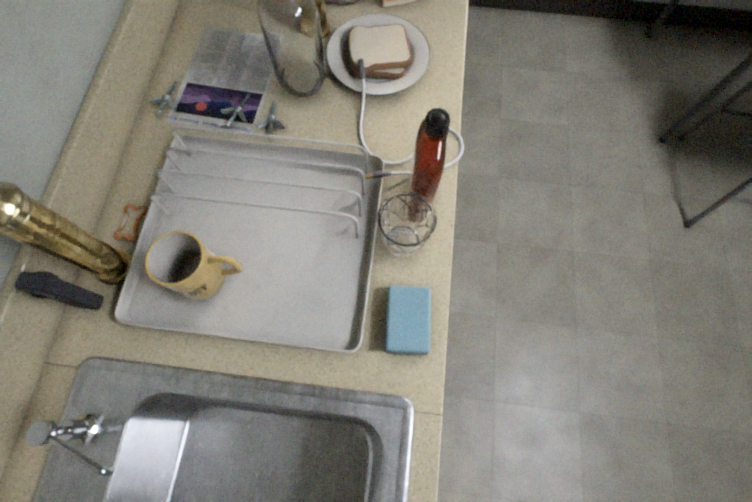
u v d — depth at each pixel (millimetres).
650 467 1387
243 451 730
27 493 559
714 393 1465
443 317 638
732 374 1487
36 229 481
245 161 725
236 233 680
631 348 1517
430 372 611
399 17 817
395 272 662
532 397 1461
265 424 745
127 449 591
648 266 1622
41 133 586
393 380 607
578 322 1549
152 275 558
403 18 840
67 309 642
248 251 670
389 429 582
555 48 1986
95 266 594
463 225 1680
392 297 615
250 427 743
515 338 1530
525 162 1778
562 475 1380
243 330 627
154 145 741
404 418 586
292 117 760
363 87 750
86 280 658
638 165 1772
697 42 1997
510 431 1425
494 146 1804
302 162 628
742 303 1572
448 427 1429
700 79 1924
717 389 1470
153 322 632
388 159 731
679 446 1409
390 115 762
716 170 1764
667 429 1426
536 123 1844
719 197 1721
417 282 656
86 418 577
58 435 529
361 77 748
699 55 1971
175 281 639
